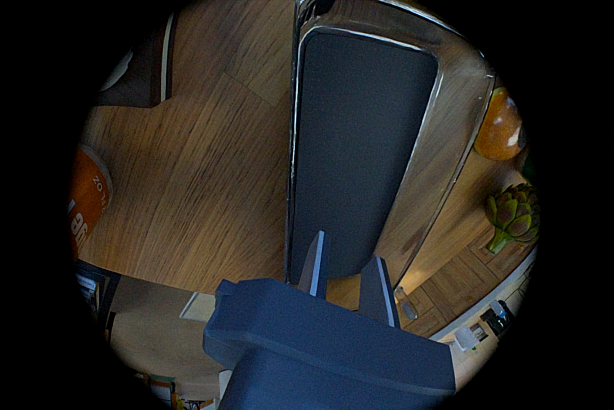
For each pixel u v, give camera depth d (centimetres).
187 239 19.4
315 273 10.6
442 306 121.6
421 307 131.4
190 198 17.1
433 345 8.2
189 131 14.0
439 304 123.5
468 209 29.6
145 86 8.6
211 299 175.0
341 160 18.2
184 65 11.6
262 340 6.3
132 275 20.1
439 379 7.0
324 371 6.3
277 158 17.1
